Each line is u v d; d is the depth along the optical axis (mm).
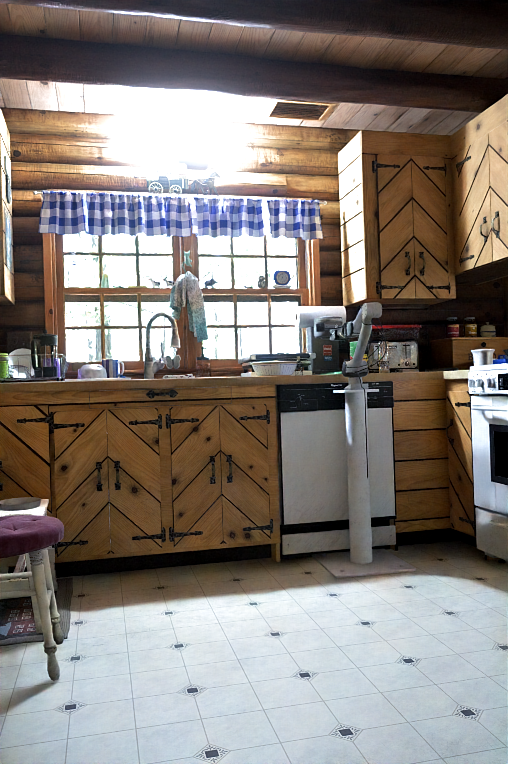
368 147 3583
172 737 1613
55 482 2926
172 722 1686
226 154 3778
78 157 3600
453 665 1971
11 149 3514
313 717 1689
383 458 3282
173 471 3047
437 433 3382
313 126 3914
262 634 2266
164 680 1931
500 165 3218
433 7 2571
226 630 2315
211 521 3084
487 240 3343
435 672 1928
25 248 3522
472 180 3460
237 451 3117
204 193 3697
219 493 3094
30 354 3017
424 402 3368
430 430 3373
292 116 3755
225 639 2232
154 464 3027
